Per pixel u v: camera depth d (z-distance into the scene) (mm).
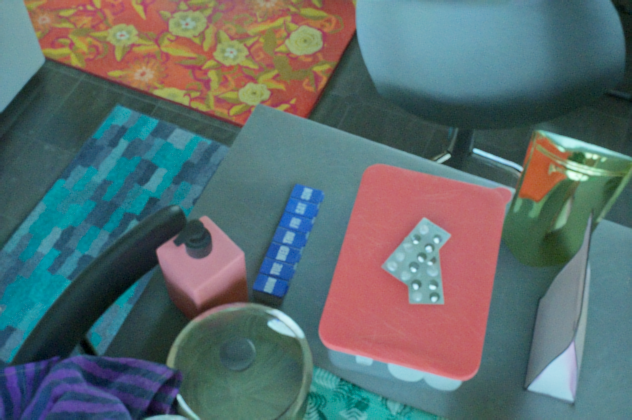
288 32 2651
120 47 2595
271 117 1272
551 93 1516
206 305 1004
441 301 996
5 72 2325
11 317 2062
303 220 1136
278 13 2699
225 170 1213
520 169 1780
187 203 2269
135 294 2106
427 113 1489
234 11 2699
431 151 2401
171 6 2705
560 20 1581
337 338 965
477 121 1506
